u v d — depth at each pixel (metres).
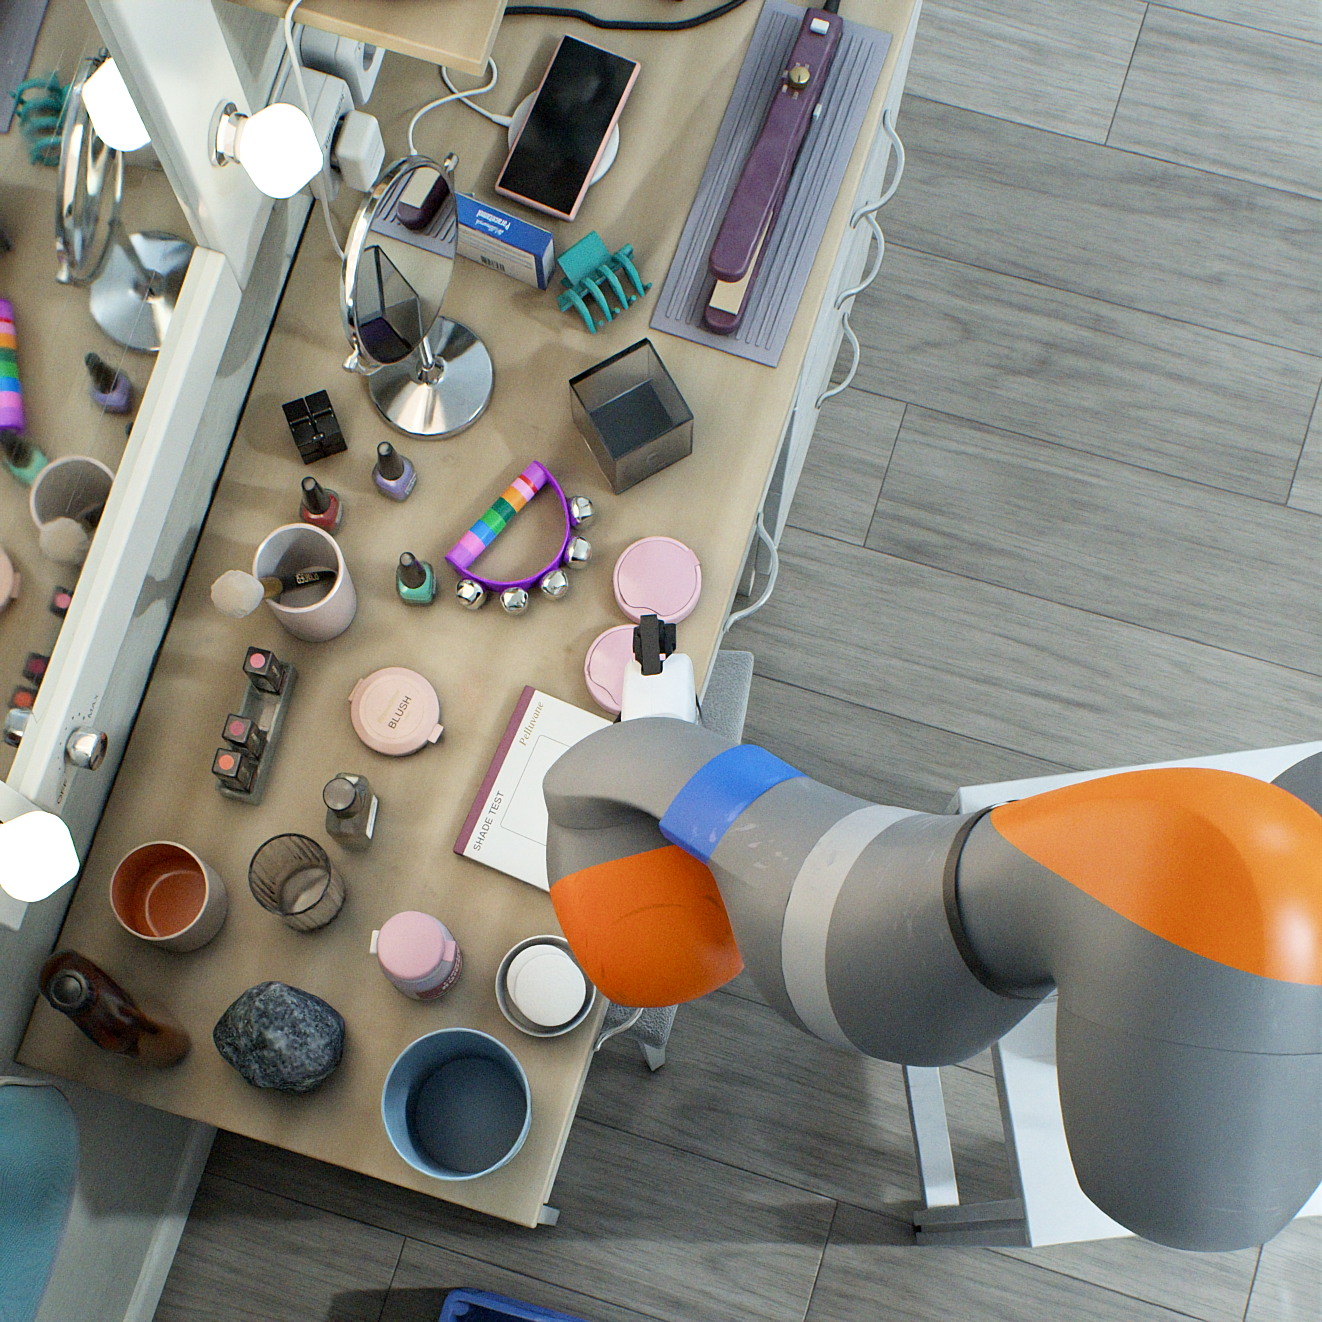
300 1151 1.657
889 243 2.577
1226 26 2.606
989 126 2.597
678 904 1.195
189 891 1.694
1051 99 2.600
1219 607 2.486
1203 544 2.500
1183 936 0.906
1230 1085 0.904
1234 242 2.561
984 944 1.004
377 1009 1.673
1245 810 0.916
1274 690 2.467
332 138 1.654
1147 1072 0.917
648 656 1.419
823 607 2.504
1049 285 2.560
